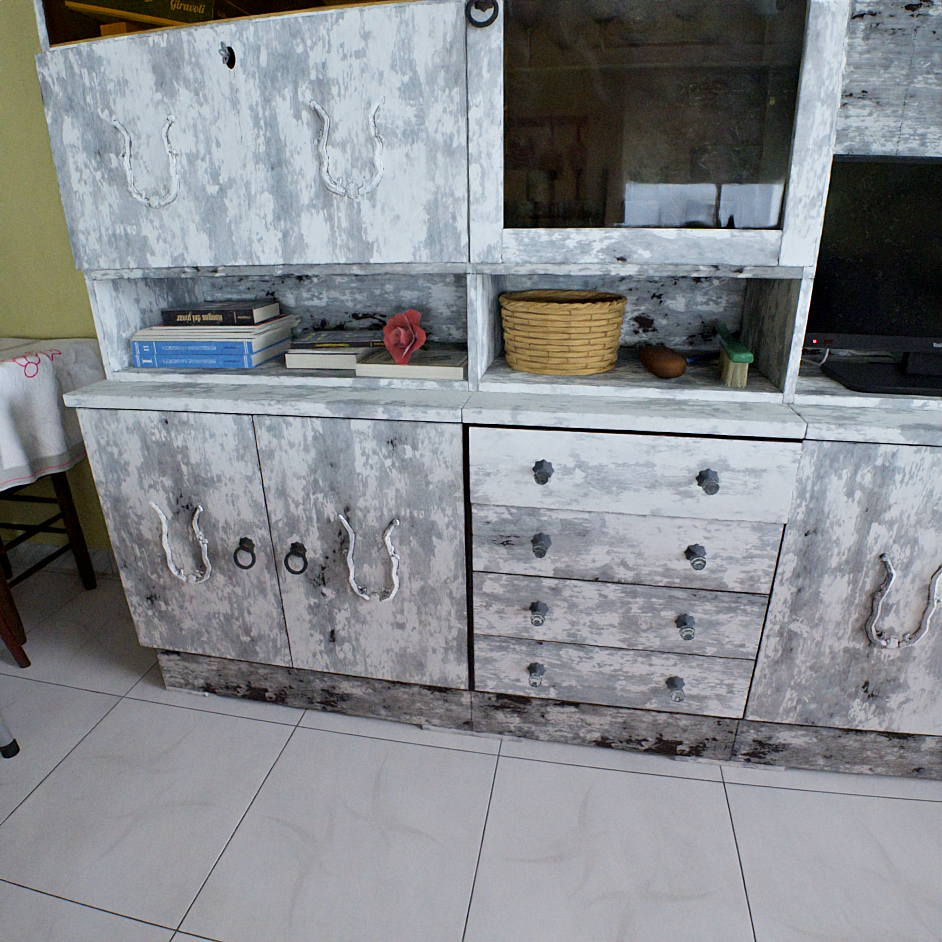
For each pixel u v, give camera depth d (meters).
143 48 0.938
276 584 1.200
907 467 0.895
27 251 1.543
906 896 0.927
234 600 1.237
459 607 1.140
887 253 0.958
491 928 0.915
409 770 1.203
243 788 1.160
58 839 1.043
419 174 0.940
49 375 1.369
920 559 0.944
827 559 0.973
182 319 1.227
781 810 1.094
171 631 1.306
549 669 1.156
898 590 0.970
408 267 1.016
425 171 0.937
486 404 1.000
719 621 1.052
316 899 0.958
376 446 1.045
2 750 1.205
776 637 1.043
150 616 1.301
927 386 0.967
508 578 1.096
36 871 0.984
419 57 0.877
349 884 0.983
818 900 0.933
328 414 1.028
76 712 1.341
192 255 1.056
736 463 0.931
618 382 1.054
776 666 1.065
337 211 0.984
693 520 0.991
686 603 1.050
